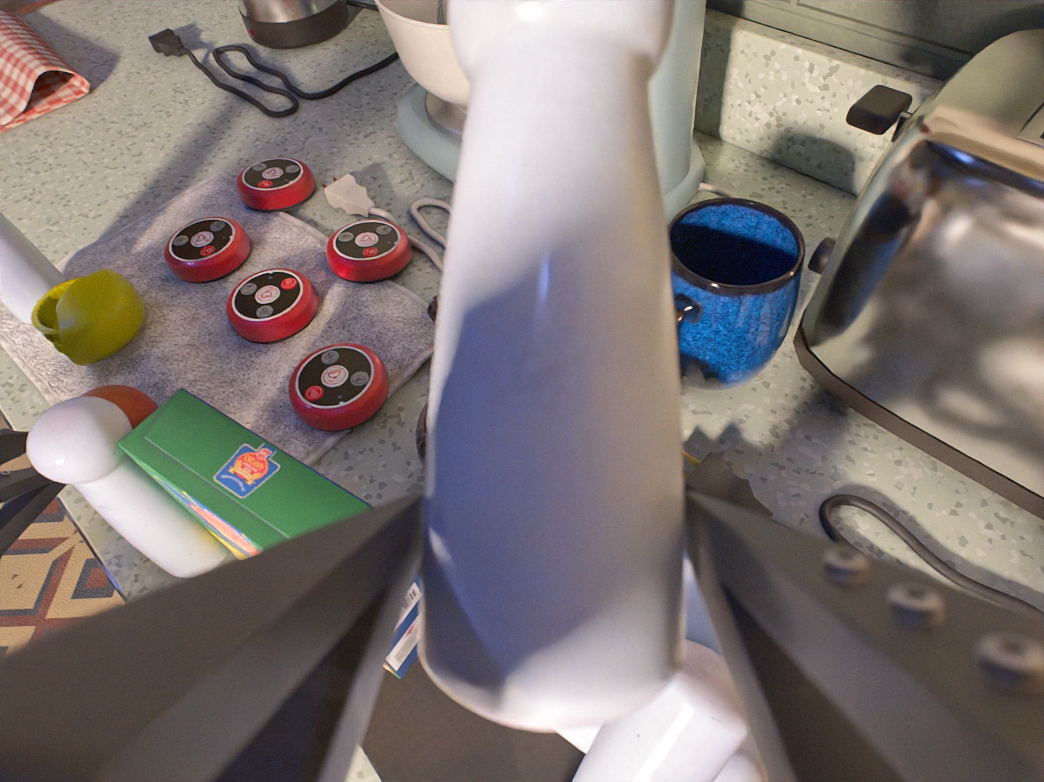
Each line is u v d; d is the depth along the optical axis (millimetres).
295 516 262
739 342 379
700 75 586
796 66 521
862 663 60
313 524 259
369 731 332
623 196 101
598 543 93
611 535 93
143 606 66
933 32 462
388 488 419
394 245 524
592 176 100
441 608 99
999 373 330
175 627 62
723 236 421
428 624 103
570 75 103
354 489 420
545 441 94
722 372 401
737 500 380
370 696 93
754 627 91
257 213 590
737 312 363
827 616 66
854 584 70
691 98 479
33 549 1410
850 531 381
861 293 367
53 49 799
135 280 539
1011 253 293
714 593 100
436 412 106
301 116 690
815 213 546
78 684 52
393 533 100
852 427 422
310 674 88
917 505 388
